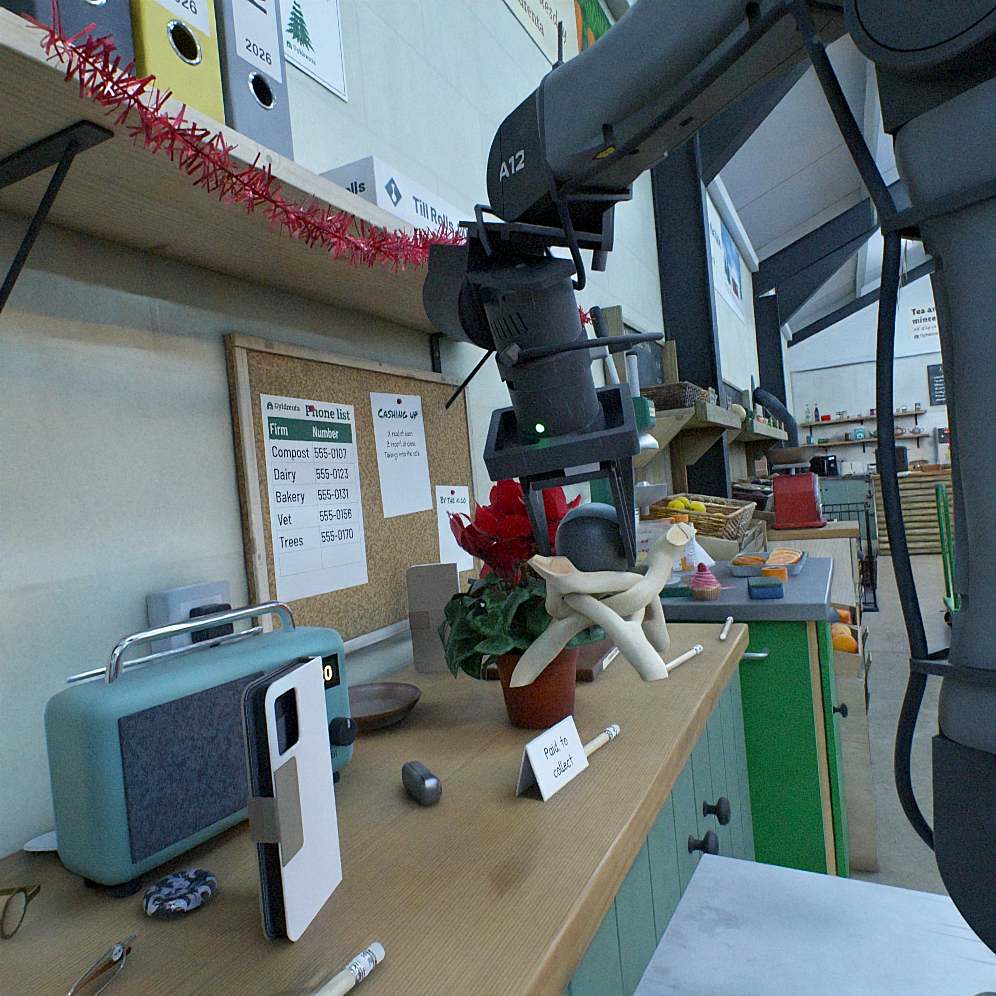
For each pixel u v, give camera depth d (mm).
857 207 6197
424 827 598
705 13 280
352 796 673
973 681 210
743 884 409
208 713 578
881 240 8128
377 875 528
